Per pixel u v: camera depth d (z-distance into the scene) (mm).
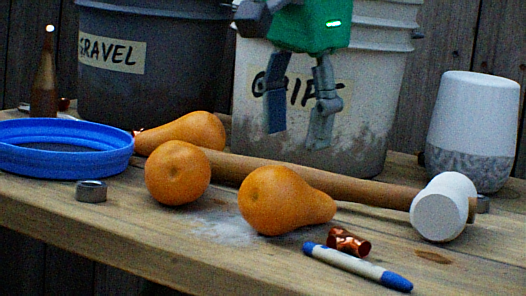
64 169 868
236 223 803
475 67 1241
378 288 676
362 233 822
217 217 815
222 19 1172
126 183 898
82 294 1685
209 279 697
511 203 1013
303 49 707
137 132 1091
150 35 1127
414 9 1026
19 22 1679
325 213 811
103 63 1150
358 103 1001
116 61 1141
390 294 666
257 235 778
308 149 745
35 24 1658
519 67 1208
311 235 797
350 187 878
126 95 1149
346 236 755
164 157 813
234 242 750
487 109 993
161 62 1140
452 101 1012
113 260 746
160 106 1158
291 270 696
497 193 1057
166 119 1167
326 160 1011
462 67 1251
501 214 955
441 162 1023
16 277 1778
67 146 1019
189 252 709
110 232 744
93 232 754
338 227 774
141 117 1157
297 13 703
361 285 679
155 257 722
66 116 1167
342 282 681
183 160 811
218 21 1173
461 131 1003
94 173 888
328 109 721
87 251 760
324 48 711
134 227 756
